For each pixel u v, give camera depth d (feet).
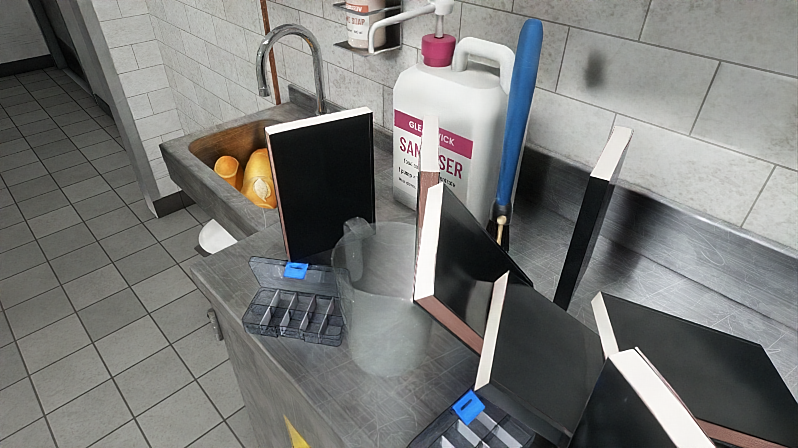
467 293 1.517
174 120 7.029
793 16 1.646
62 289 6.295
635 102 2.156
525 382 1.379
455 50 2.194
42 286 6.337
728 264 2.079
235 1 4.408
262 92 3.228
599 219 1.926
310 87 4.088
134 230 7.303
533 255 2.369
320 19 3.590
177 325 5.819
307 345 1.922
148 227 7.365
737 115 1.889
